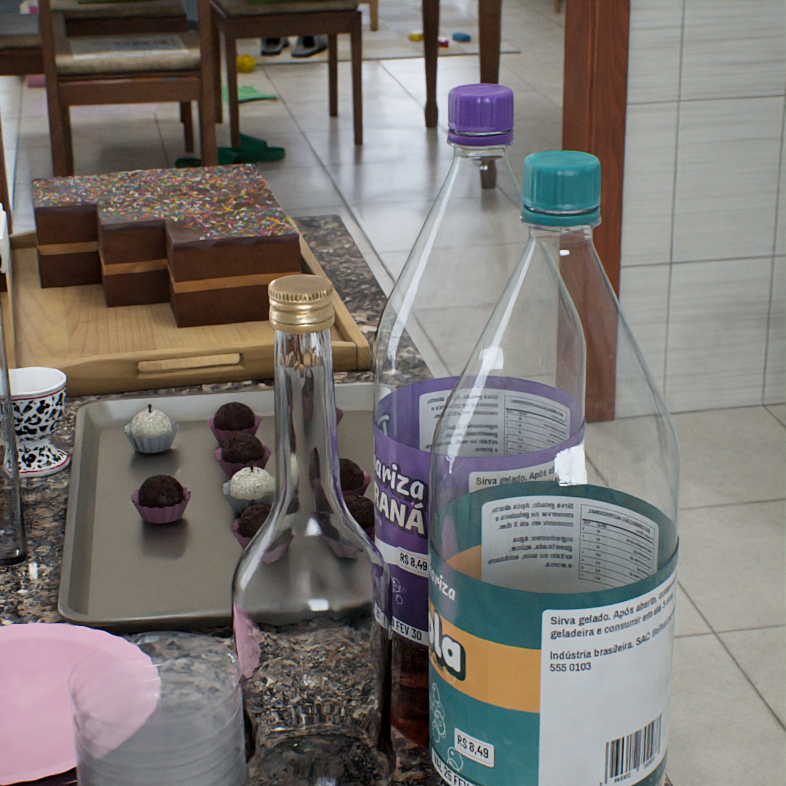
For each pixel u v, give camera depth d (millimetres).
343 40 6928
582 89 2974
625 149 2999
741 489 2895
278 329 739
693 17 2933
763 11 2953
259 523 1052
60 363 1313
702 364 3186
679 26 2935
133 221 1470
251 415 1218
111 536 1089
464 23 7268
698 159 3032
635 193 3034
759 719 2234
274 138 5358
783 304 3171
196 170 1639
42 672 892
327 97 5924
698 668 2355
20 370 1194
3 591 1025
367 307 1508
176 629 980
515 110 5687
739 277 3133
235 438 1163
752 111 3017
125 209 1508
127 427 1217
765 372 3217
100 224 1472
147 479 1105
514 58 6545
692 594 2553
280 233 1430
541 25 7229
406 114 5653
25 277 1574
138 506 1097
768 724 2223
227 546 1074
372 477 1168
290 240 1430
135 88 4224
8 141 5372
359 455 1203
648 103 2976
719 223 3086
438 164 5018
